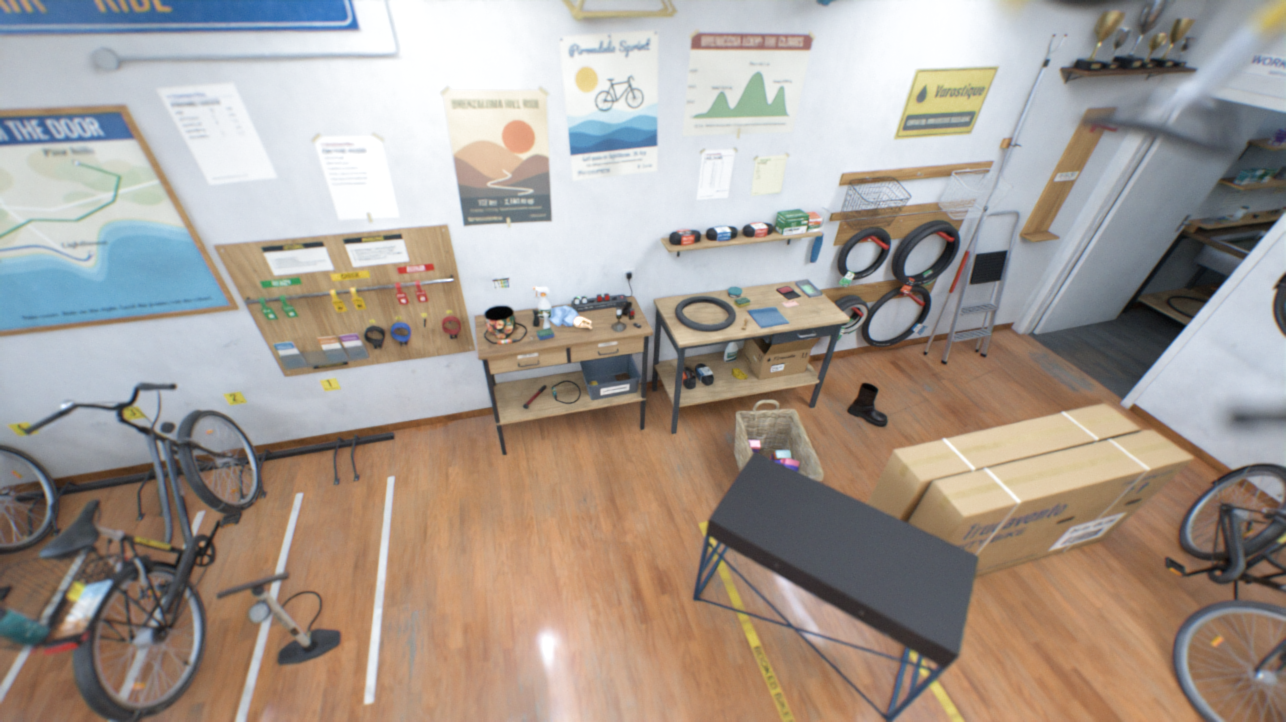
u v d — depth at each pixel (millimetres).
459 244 3041
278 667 2551
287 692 2468
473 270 3166
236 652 2601
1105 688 2545
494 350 3065
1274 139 4045
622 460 3603
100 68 2170
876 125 3253
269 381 3281
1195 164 4002
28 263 2537
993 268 4170
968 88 3253
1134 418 4019
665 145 2988
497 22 2421
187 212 2581
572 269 3338
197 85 2285
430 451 3635
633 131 2892
